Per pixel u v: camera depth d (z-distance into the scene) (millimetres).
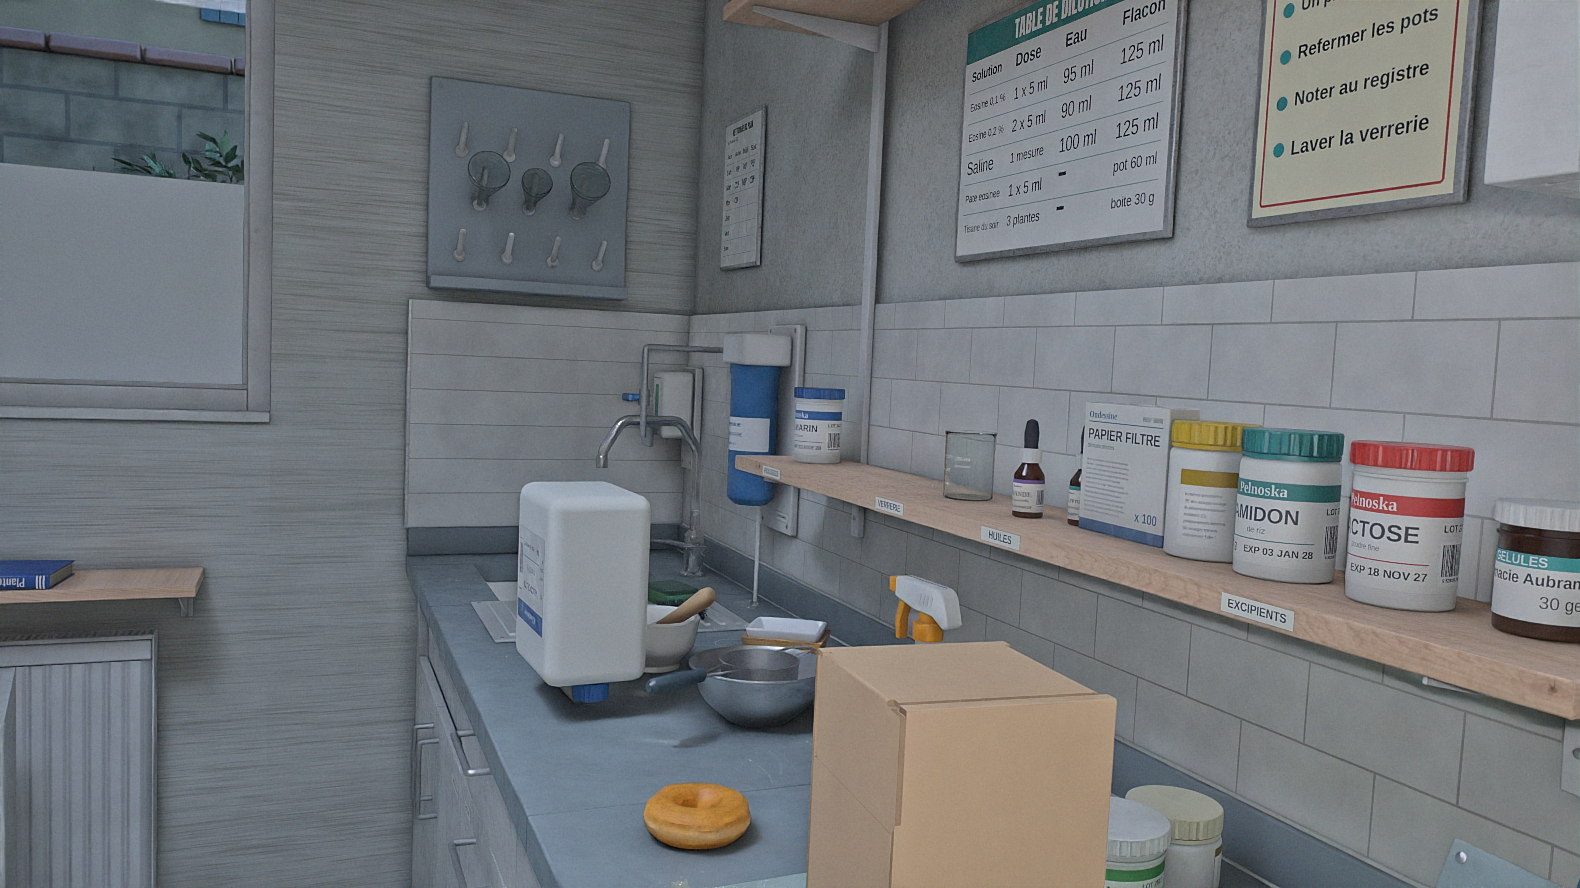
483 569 2450
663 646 1640
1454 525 808
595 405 2634
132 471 2294
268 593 2410
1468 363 891
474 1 2469
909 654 624
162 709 2351
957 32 1624
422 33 2434
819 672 631
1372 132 976
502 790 1274
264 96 2360
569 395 2609
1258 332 1088
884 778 539
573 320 2598
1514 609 744
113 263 2301
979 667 603
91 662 2216
